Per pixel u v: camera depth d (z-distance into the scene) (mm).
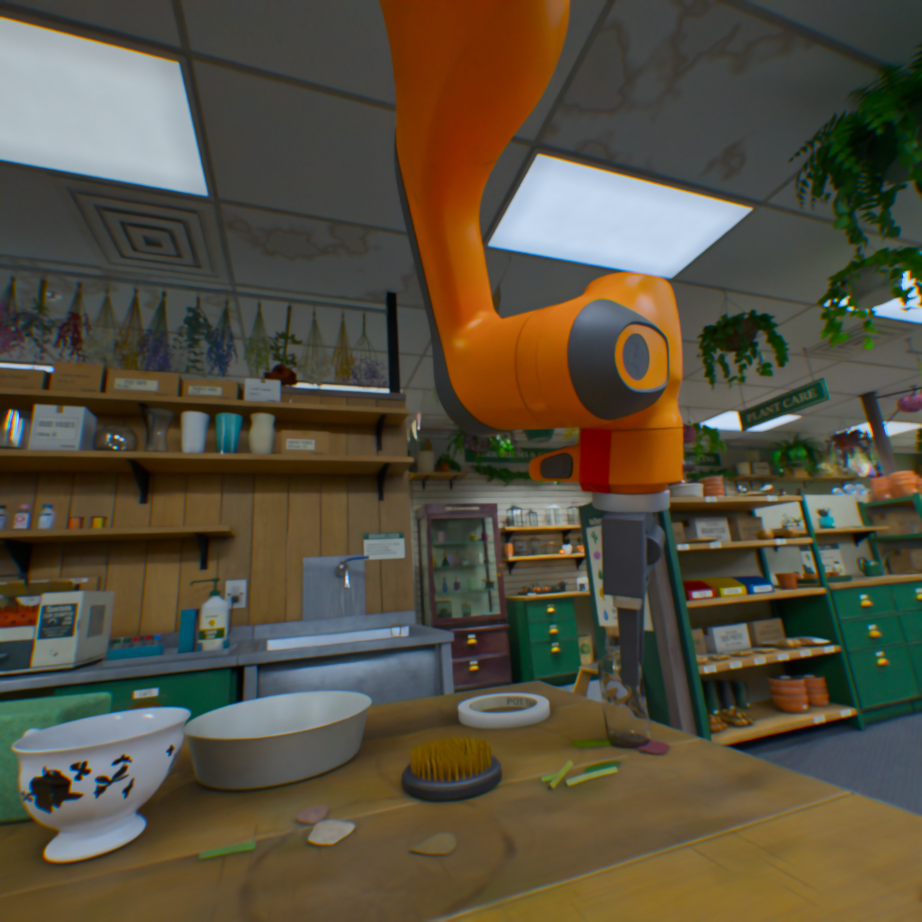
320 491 2382
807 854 252
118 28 1419
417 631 2056
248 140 1795
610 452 398
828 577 3307
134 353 2219
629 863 258
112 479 2064
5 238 2177
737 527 3338
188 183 1950
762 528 3402
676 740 432
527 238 2406
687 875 242
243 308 2829
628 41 1553
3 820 356
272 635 2083
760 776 348
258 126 1745
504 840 287
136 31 1430
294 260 2455
